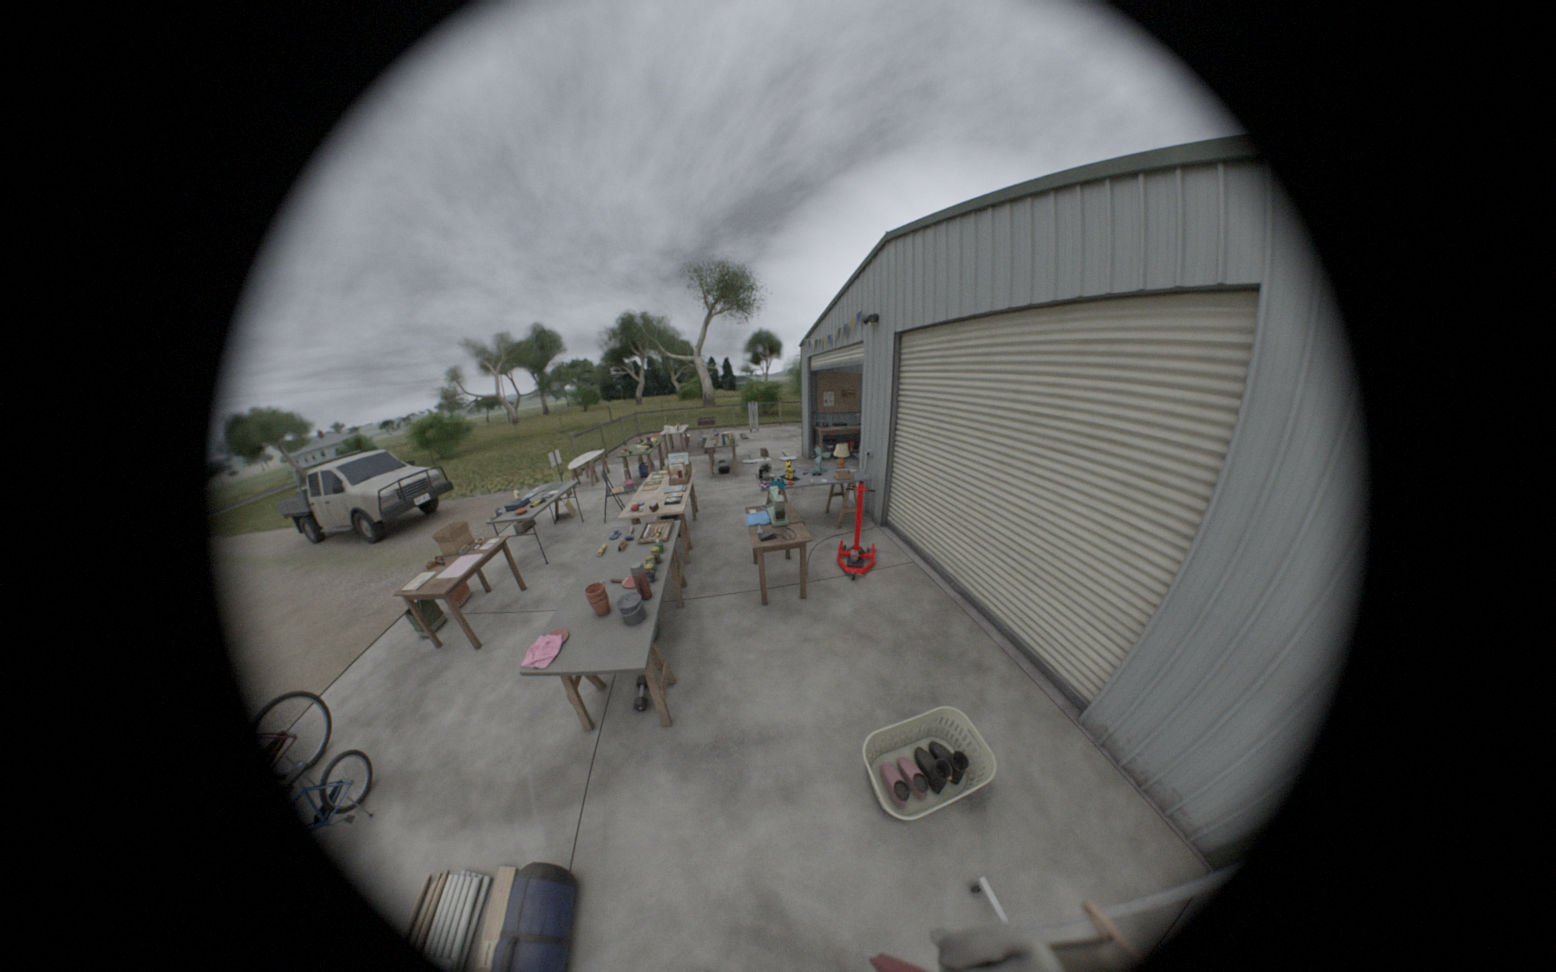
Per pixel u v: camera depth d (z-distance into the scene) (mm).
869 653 2256
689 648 2334
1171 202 626
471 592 2708
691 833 1091
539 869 674
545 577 3159
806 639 2434
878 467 4243
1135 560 1220
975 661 2053
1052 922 396
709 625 2595
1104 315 1208
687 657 2244
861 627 2533
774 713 1803
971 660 2069
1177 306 821
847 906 784
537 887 600
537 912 520
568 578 3174
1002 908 645
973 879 795
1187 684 807
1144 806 784
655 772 1382
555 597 2833
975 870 830
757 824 1156
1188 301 764
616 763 1396
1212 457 804
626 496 5786
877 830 1097
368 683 1330
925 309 2727
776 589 3081
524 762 1264
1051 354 1635
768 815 1201
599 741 1510
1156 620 1012
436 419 11802
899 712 1749
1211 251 559
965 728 1404
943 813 1122
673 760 1465
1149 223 762
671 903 773
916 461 3480
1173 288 777
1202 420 827
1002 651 2096
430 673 1644
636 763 1417
